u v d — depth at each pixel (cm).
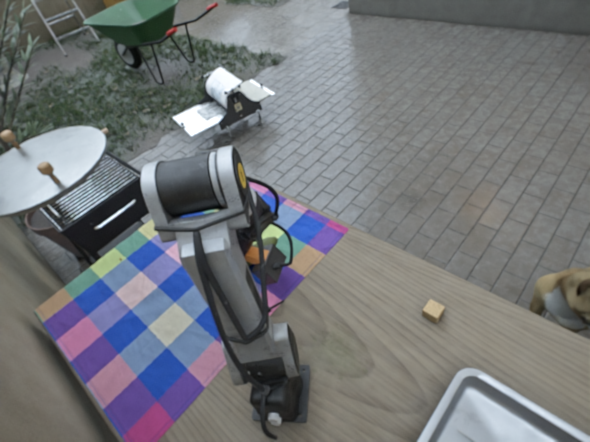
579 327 114.0
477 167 201.2
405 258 74.6
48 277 166.4
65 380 71.8
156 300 78.9
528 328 60.9
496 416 53.1
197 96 323.4
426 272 71.5
